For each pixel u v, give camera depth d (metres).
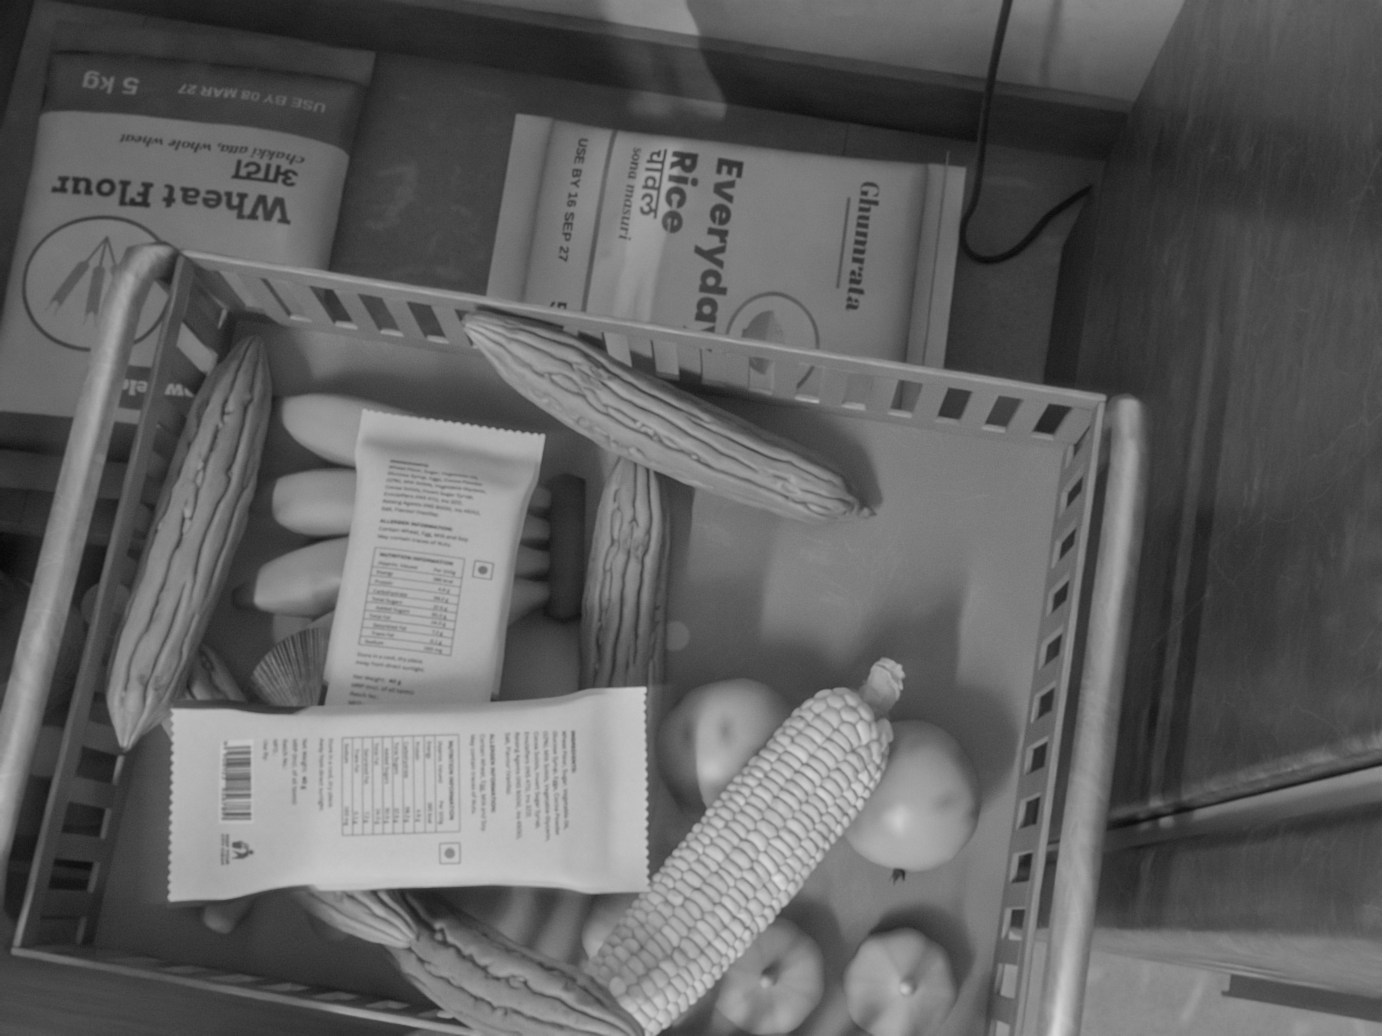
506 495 0.782
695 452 0.800
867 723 0.742
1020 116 1.543
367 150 1.614
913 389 1.513
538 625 0.835
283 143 1.525
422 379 0.859
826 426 0.852
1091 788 0.703
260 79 1.548
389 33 1.592
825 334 1.477
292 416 0.828
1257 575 0.736
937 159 1.605
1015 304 1.577
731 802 0.729
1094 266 1.352
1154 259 1.099
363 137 1.616
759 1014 0.773
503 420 0.855
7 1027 0.886
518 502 0.783
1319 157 0.747
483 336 0.773
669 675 0.830
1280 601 0.695
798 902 0.809
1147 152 1.192
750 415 0.854
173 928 0.810
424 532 0.765
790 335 1.473
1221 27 1.006
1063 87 1.506
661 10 1.494
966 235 1.590
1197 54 1.067
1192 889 0.757
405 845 0.699
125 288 0.751
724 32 1.512
